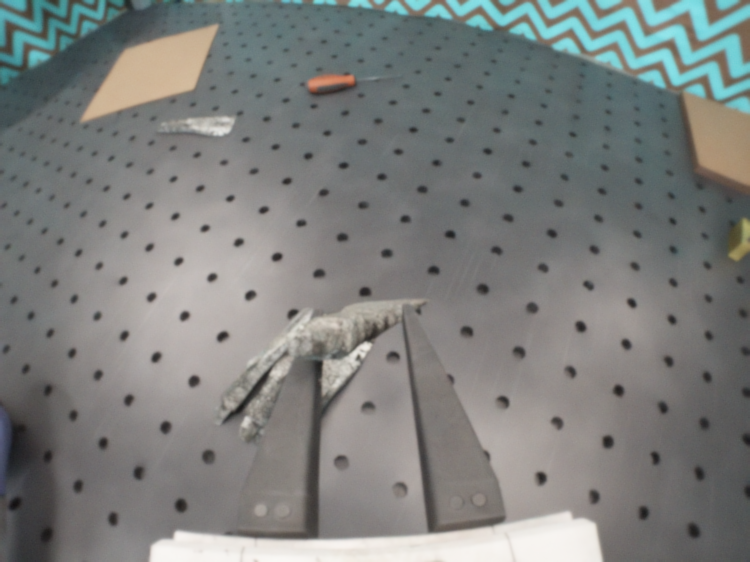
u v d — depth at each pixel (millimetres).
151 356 352
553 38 636
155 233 433
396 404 325
